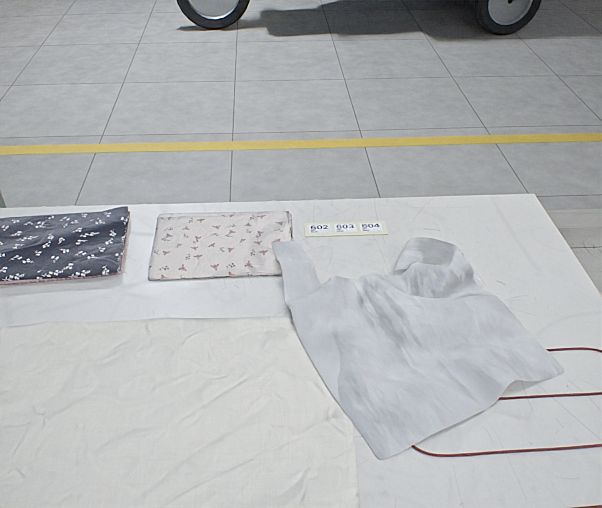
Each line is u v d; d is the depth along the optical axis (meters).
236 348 0.760
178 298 0.832
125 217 0.951
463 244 0.932
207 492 0.609
